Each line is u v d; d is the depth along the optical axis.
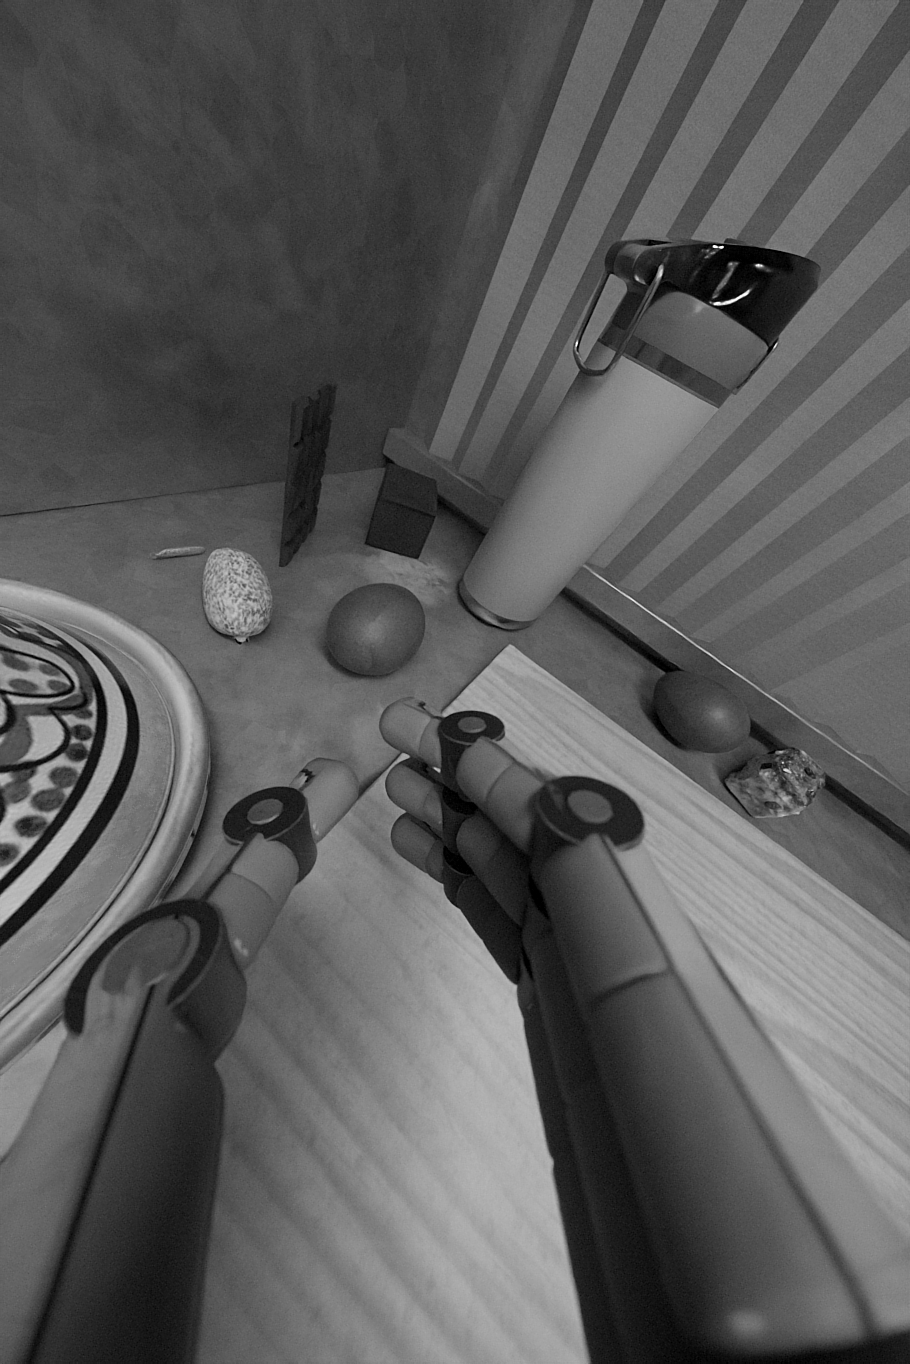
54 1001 0.096
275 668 0.226
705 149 0.224
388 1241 0.108
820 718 0.329
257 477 0.334
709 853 0.242
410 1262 0.107
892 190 0.194
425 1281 0.106
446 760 0.075
